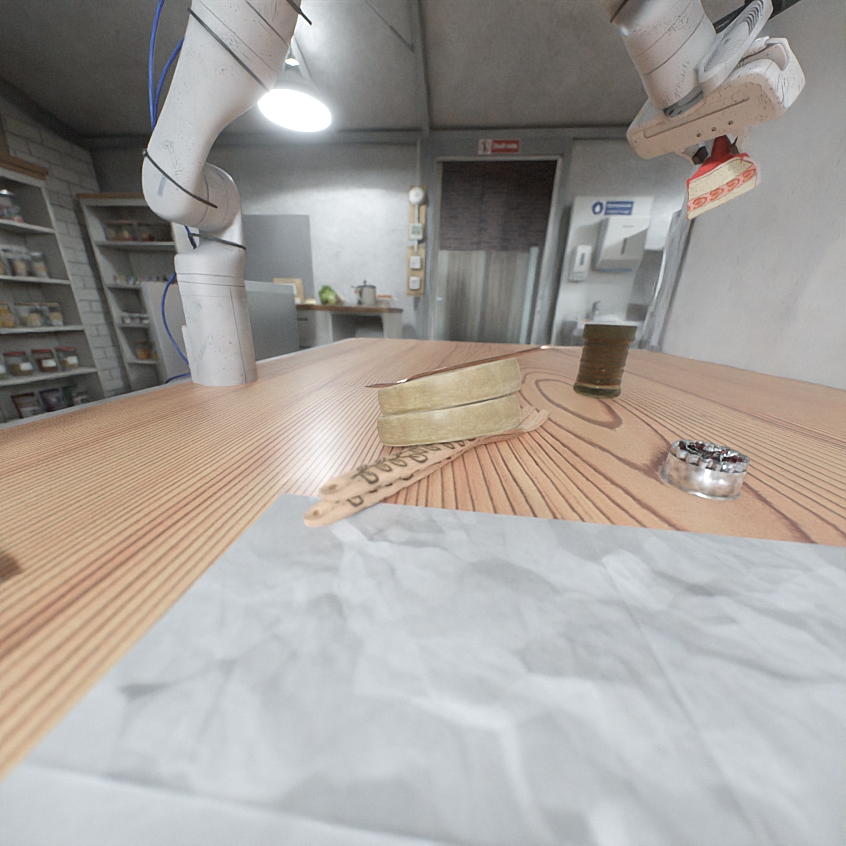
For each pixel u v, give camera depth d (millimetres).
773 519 225
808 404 551
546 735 105
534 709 111
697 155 511
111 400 445
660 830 86
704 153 513
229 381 532
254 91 392
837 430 420
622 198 2320
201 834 83
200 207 448
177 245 2575
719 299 1046
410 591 156
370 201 2631
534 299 5564
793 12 866
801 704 116
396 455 234
